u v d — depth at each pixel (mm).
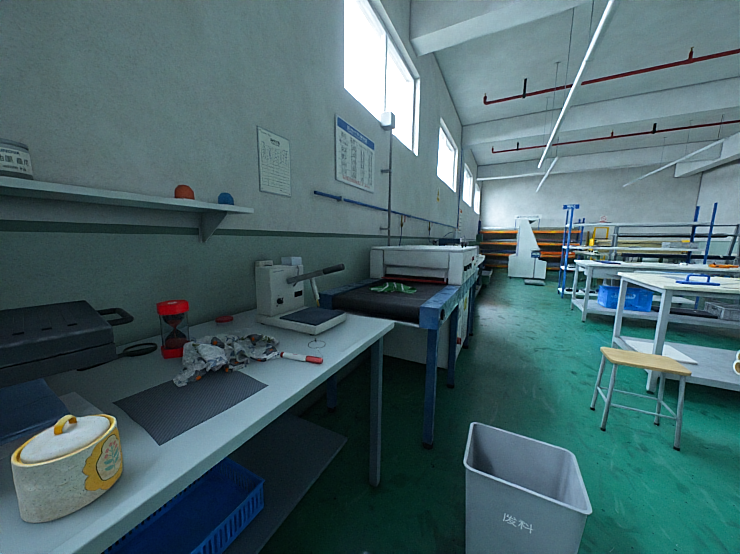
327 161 1820
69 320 497
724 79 4333
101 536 327
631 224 4825
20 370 407
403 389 2077
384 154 2614
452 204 5932
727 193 7436
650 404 1917
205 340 847
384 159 2623
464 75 4309
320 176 1766
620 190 9423
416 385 2136
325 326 1027
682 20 3198
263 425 546
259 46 1282
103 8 799
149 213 941
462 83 4530
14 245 688
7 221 675
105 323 494
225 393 619
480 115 5686
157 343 908
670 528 1088
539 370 2403
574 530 756
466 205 7881
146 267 945
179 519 911
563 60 3928
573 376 2303
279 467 1125
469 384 2158
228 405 576
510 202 11036
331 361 788
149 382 664
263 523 904
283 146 1457
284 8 1398
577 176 9929
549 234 10545
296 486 1040
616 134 6623
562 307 4690
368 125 2287
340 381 2184
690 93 4520
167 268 1004
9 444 462
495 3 2551
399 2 2655
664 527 1092
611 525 1097
